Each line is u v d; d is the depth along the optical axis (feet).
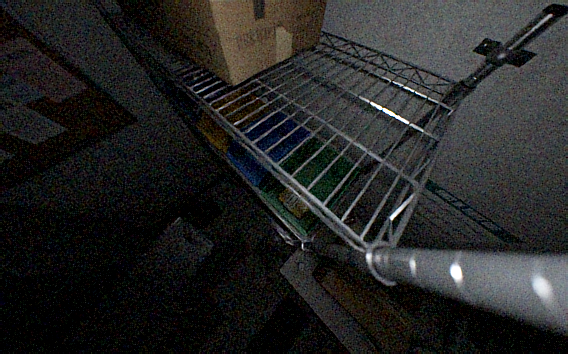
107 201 3.418
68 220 2.801
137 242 3.970
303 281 2.467
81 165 2.612
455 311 2.228
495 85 0.825
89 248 2.783
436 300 2.307
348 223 2.722
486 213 1.285
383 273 0.363
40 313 2.372
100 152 2.718
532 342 1.744
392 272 0.327
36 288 2.053
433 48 0.922
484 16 0.710
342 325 2.170
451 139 1.158
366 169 1.947
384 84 1.274
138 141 3.123
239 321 4.227
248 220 5.752
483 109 0.923
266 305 4.435
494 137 0.962
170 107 3.175
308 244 1.286
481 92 0.885
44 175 2.300
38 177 2.257
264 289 4.645
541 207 0.983
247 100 2.303
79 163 2.571
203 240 2.752
